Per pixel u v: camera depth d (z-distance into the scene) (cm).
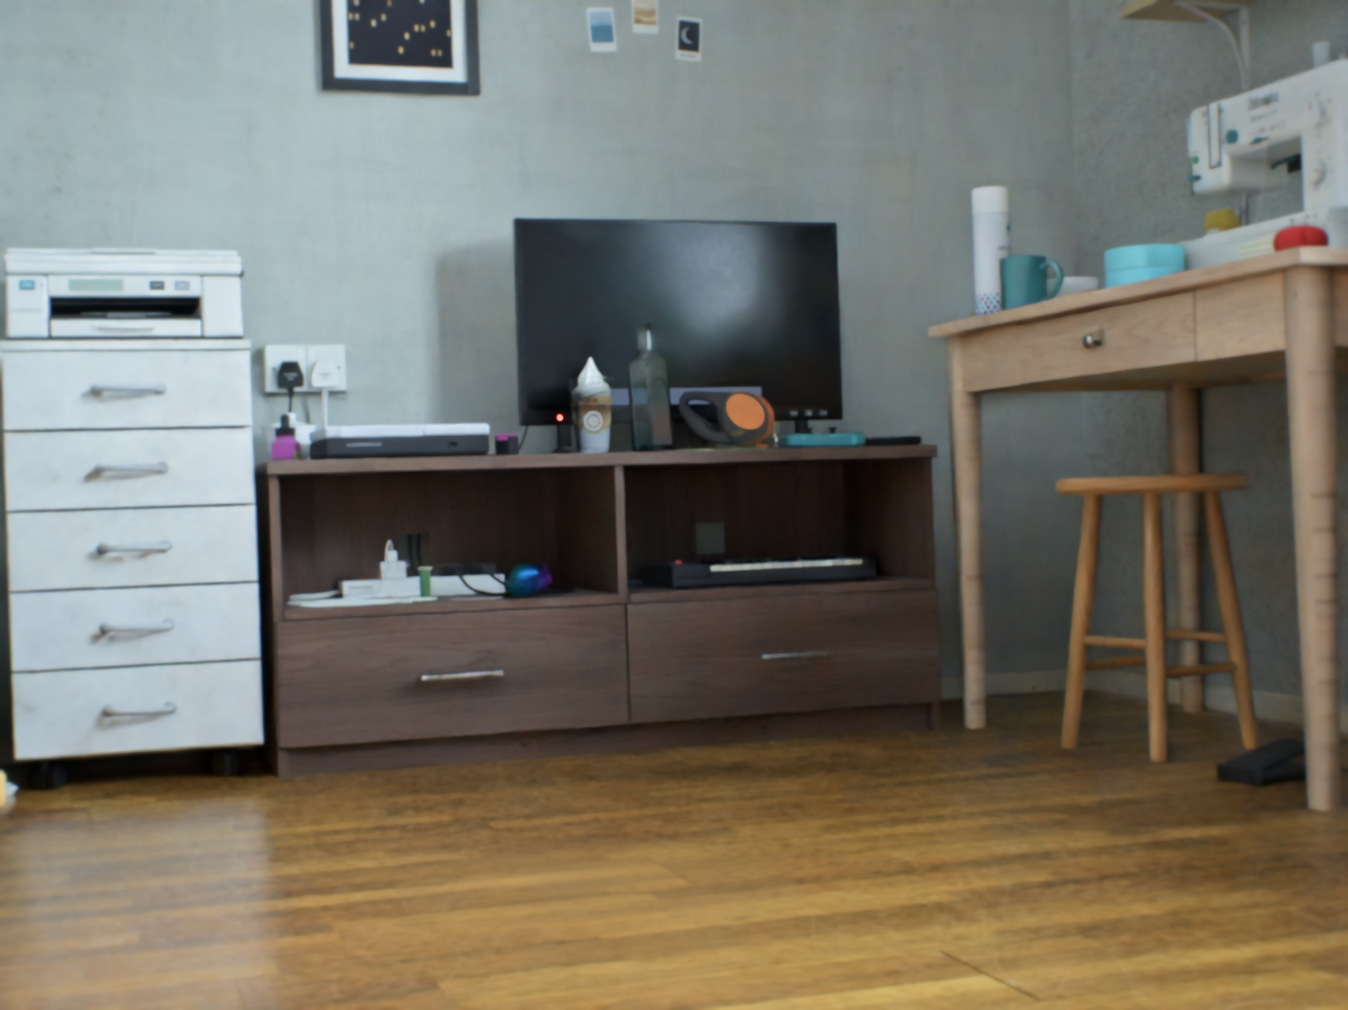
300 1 353.6
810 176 385.1
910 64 392.2
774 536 376.4
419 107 360.4
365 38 356.4
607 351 349.6
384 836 253.0
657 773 302.4
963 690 347.8
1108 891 204.9
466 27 361.4
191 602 306.9
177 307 317.0
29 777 321.0
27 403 299.3
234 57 349.7
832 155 386.7
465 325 362.9
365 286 357.0
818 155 385.7
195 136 347.5
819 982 170.9
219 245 348.7
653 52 374.9
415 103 360.1
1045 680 399.4
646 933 192.2
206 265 310.4
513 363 365.7
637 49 373.9
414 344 359.8
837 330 363.9
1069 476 403.1
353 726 311.4
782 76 383.4
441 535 355.7
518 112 366.4
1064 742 316.1
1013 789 275.3
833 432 344.3
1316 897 198.8
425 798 284.4
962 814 255.7
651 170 374.6
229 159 349.3
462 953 186.2
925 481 345.5
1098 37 393.0
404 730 314.0
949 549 394.3
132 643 304.0
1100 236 394.7
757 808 265.9
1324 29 323.8
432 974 178.3
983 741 327.8
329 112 355.1
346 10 355.4
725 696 331.5
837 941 186.2
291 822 266.6
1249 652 349.8
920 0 393.0
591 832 251.0
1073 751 312.2
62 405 300.9
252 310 350.5
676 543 370.1
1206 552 361.9
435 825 260.3
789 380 360.7
